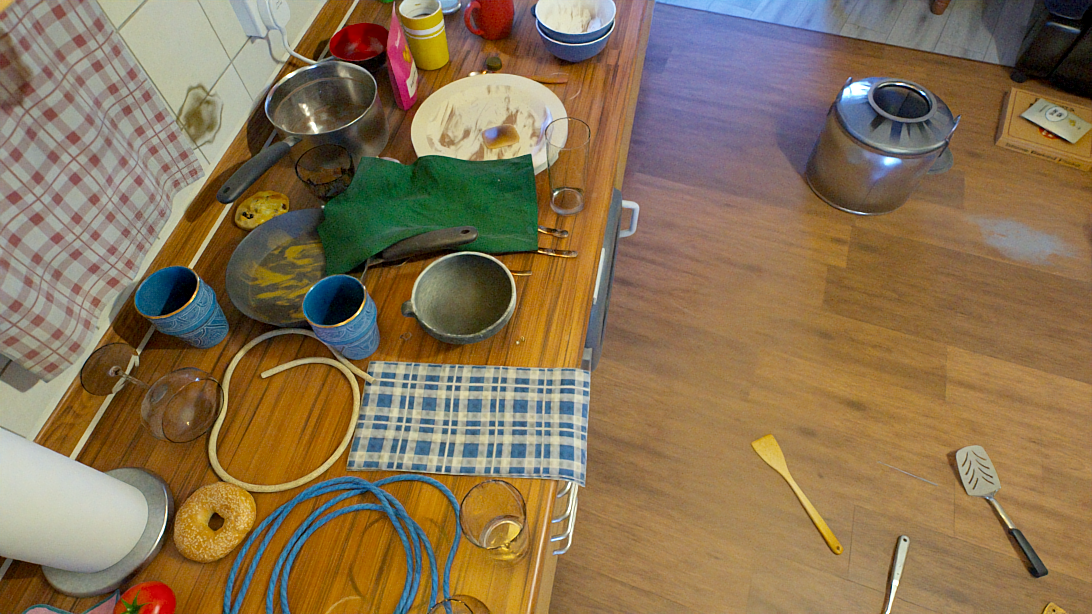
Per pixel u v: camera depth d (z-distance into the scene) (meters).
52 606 0.659
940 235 2.050
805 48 2.599
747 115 2.383
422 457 0.733
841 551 1.512
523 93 1.050
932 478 1.617
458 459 0.731
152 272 0.830
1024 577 1.486
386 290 0.872
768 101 2.424
